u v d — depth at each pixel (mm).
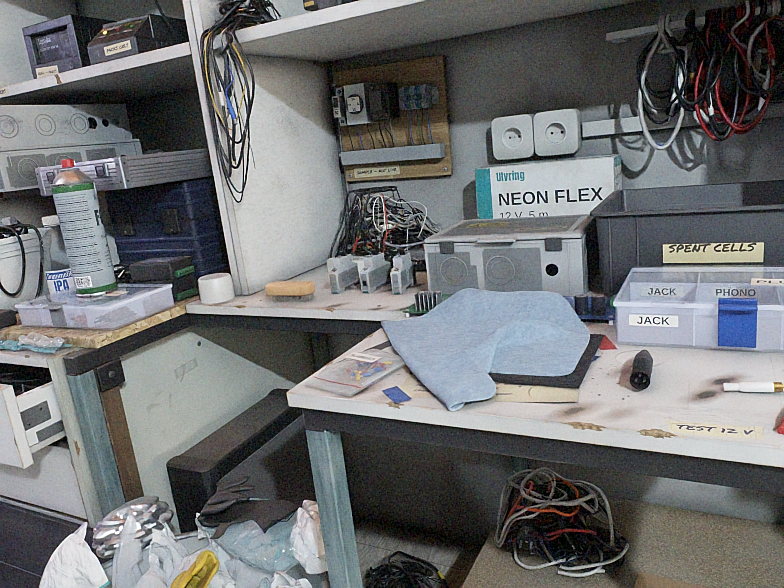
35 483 1133
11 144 1291
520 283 961
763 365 628
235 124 1074
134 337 1101
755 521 1255
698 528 1254
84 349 1037
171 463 1138
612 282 903
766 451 485
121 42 1210
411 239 1331
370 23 1019
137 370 1151
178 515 1165
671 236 847
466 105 1314
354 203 1273
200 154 1284
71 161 1109
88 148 1431
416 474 1633
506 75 1260
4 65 1568
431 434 639
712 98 1063
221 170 1153
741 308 639
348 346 1625
